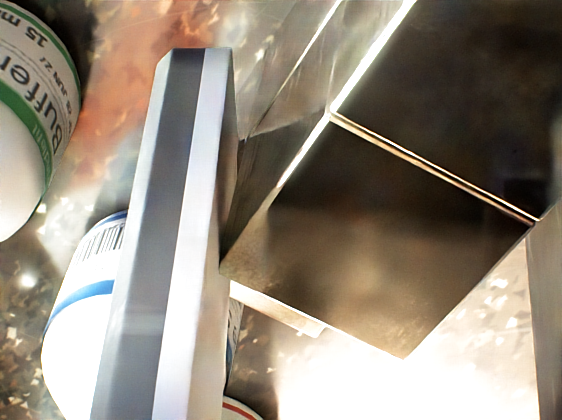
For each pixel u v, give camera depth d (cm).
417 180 11.6
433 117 11.1
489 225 11.8
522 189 11.5
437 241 12.0
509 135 11.1
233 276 12.7
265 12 16.3
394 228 12.0
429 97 10.9
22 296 20.5
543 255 13.0
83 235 19.4
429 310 12.7
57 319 17.3
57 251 19.7
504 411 20.9
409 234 12.0
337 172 11.6
